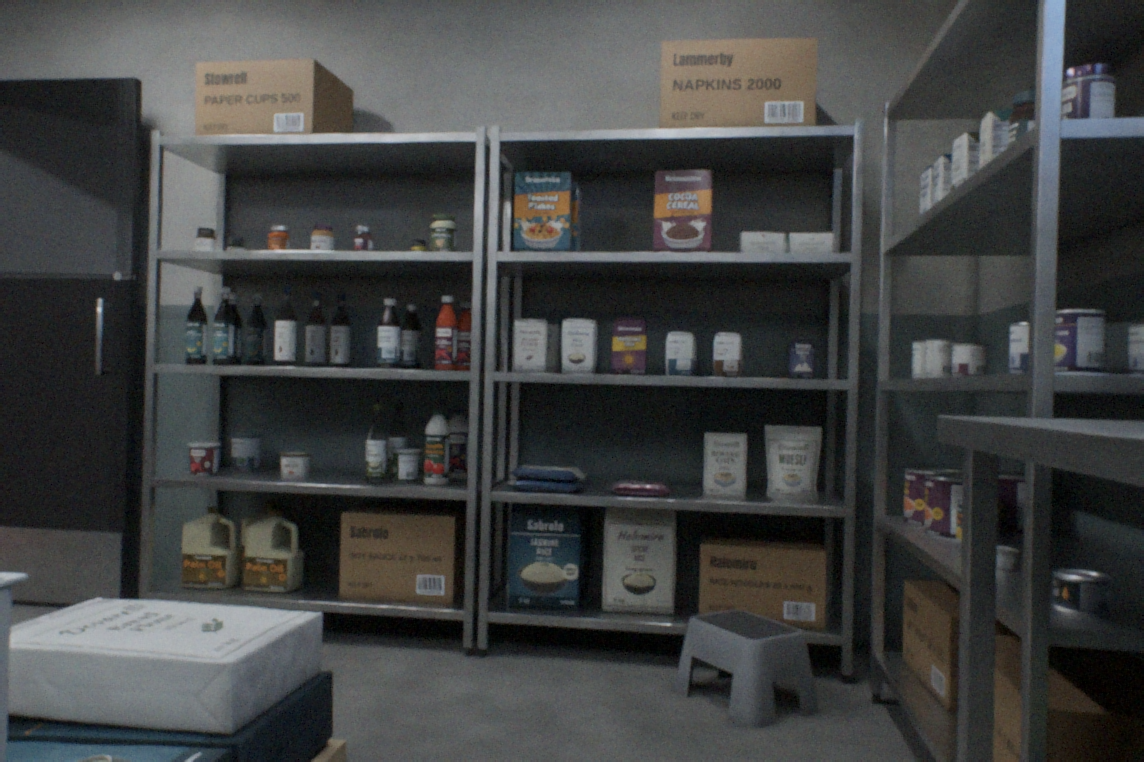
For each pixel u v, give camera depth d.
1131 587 1.662
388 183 3.372
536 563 2.902
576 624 2.803
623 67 3.245
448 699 2.467
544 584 2.900
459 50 3.335
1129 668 1.710
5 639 0.923
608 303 3.247
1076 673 1.666
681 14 3.215
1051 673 1.662
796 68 2.769
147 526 3.014
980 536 1.221
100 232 3.336
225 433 3.461
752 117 2.783
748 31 3.181
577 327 2.896
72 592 3.341
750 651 2.359
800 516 3.143
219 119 3.056
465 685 2.584
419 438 3.347
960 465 3.067
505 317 3.270
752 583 2.792
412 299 3.355
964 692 1.230
